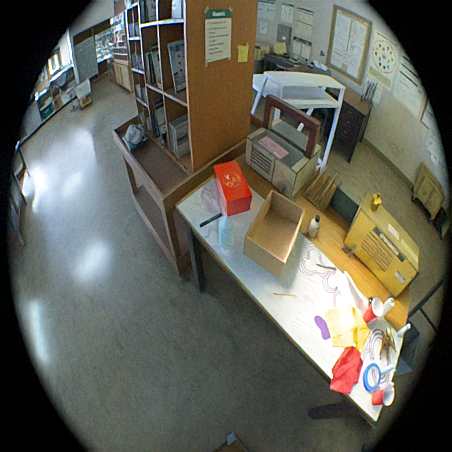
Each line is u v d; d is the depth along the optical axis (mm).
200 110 1081
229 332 1589
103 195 2375
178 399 1276
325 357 735
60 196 2383
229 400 1297
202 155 1277
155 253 1954
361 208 876
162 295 1730
